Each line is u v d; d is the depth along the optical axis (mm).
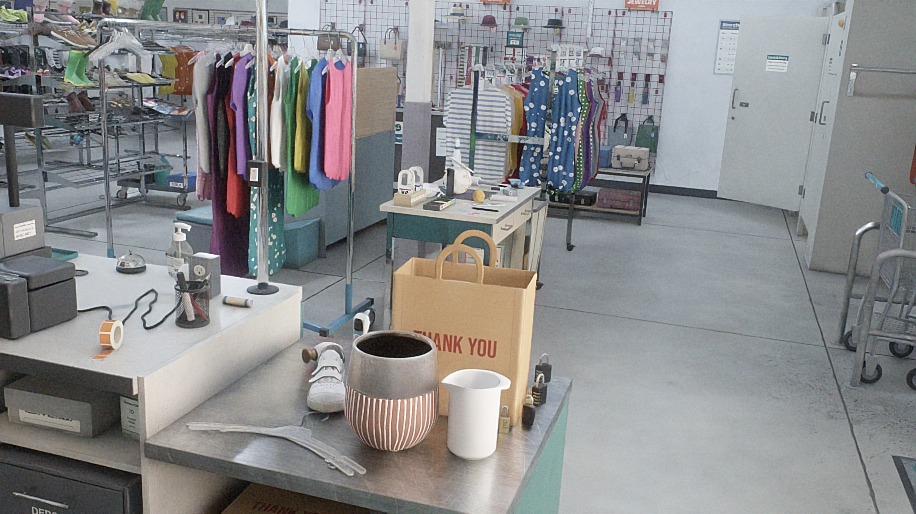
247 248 4786
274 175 4549
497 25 9725
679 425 3775
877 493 3276
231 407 1962
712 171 9610
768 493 3231
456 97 5666
